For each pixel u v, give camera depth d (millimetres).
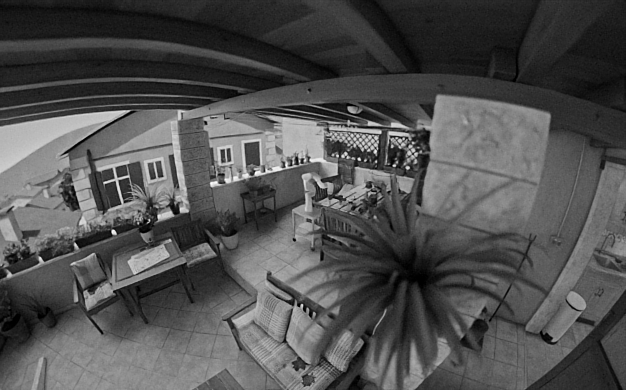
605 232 969
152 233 2455
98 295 1570
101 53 605
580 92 415
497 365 1109
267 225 4021
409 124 3622
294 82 1323
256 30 753
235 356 1748
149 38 501
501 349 1253
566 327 891
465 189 650
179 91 1597
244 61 890
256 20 663
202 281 2802
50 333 1046
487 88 643
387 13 547
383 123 4141
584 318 912
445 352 829
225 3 514
